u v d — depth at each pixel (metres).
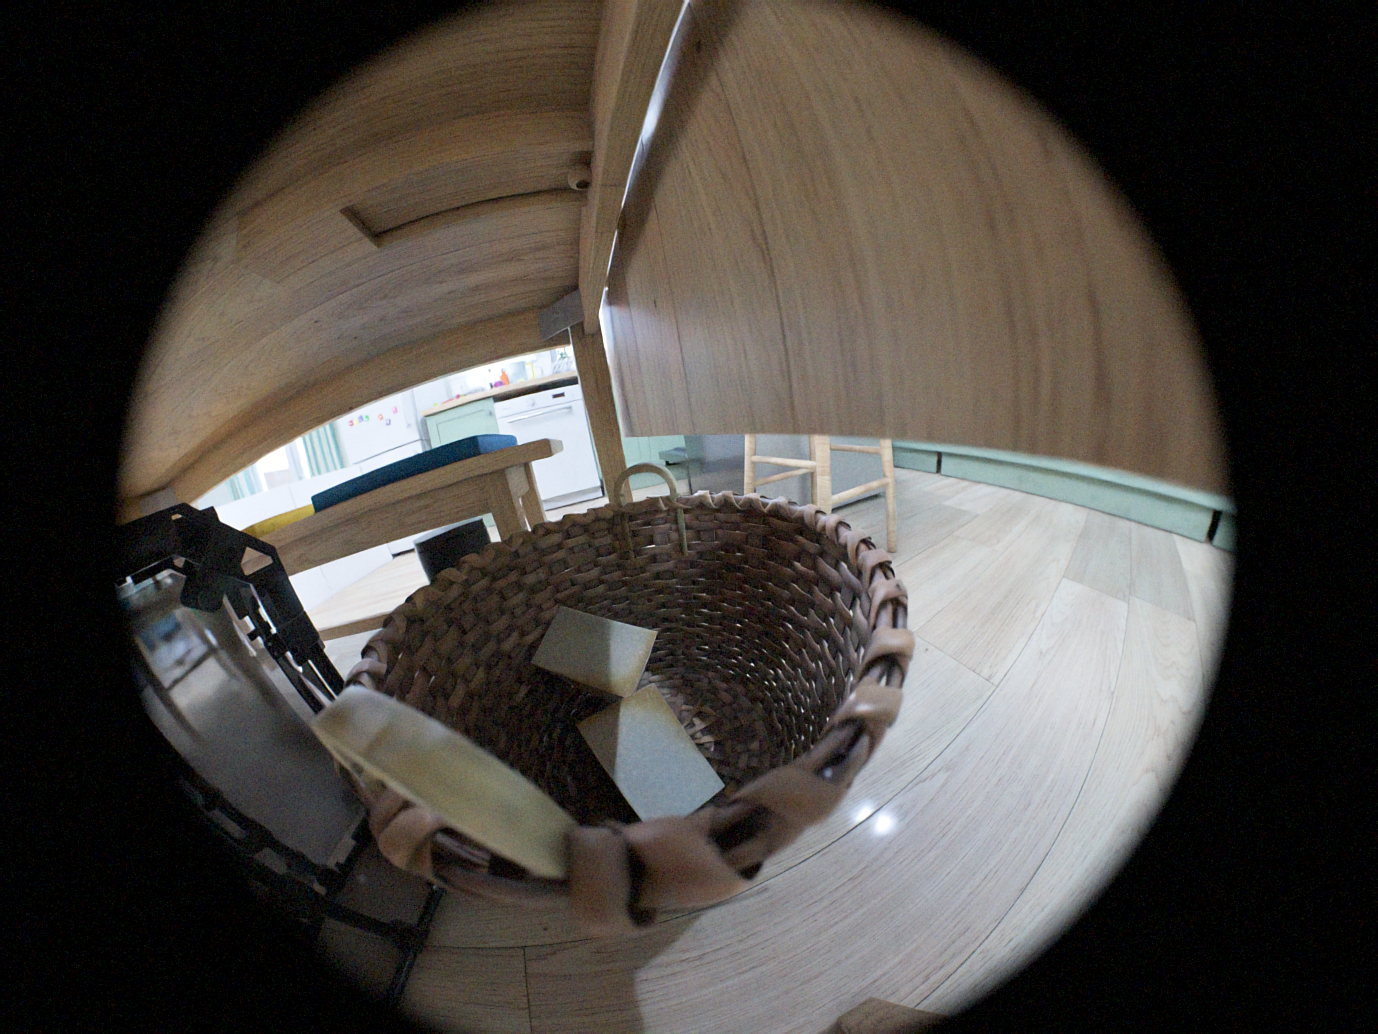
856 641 0.217
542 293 0.423
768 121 0.059
